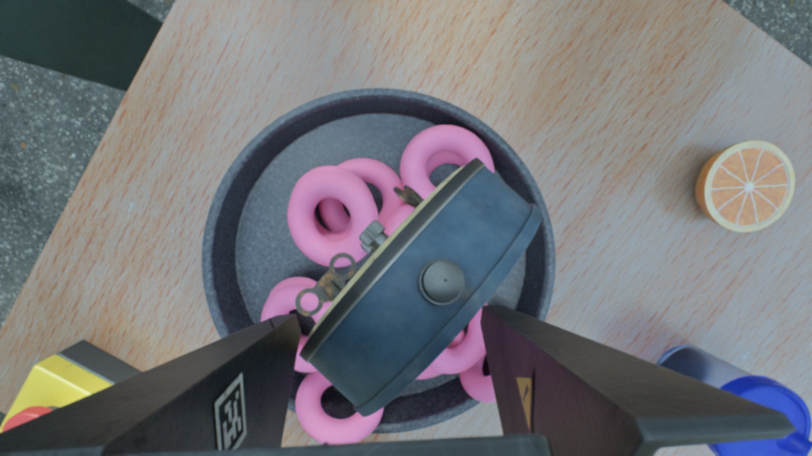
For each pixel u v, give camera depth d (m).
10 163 1.111
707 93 0.375
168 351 0.396
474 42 0.364
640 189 0.386
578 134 0.378
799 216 0.394
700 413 0.054
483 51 0.365
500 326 0.122
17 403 0.343
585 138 0.378
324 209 0.360
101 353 0.388
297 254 0.384
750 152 0.348
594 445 0.064
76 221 0.377
